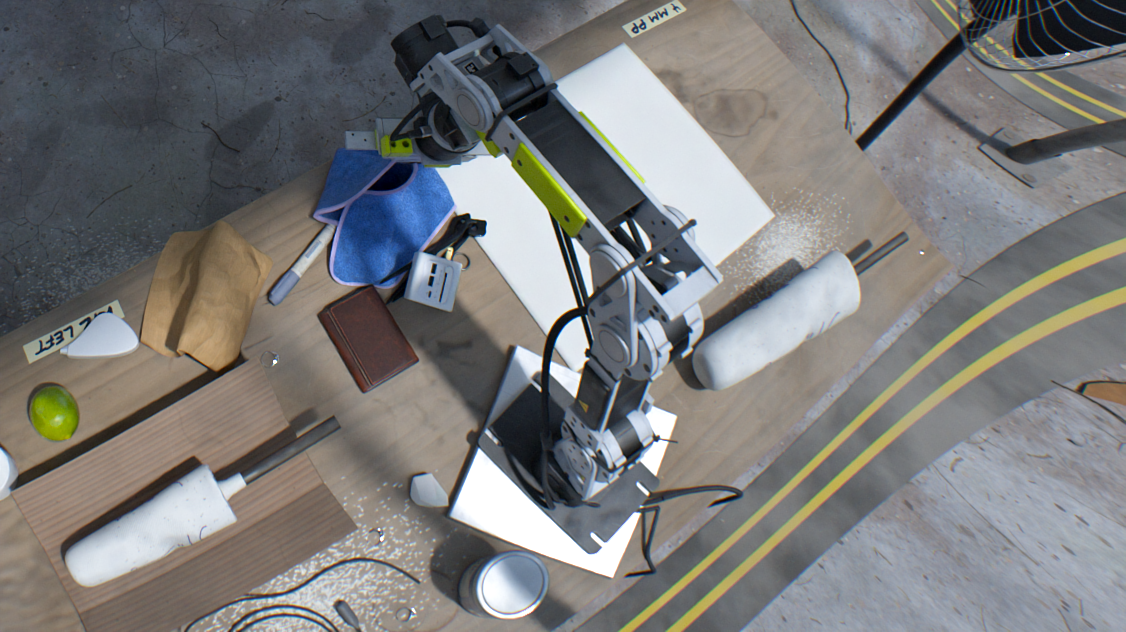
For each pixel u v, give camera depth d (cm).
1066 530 164.9
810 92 131.7
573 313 91.1
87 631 89.0
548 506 95.6
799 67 227.2
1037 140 203.2
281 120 219.1
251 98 222.6
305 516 97.1
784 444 170.2
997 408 174.2
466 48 86.9
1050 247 194.9
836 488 163.6
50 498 97.0
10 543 97.7
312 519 96.5
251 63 228.6
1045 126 214.7
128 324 112.8
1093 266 192.7
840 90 222.7
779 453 169.2
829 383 104.8
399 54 94.2
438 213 120.1
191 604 89.9
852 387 175.9
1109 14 116.1
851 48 230.4
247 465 101.8
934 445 169.2
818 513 161.1
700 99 131.4
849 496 163.0
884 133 214.5
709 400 105.5
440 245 116.4
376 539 98.2
